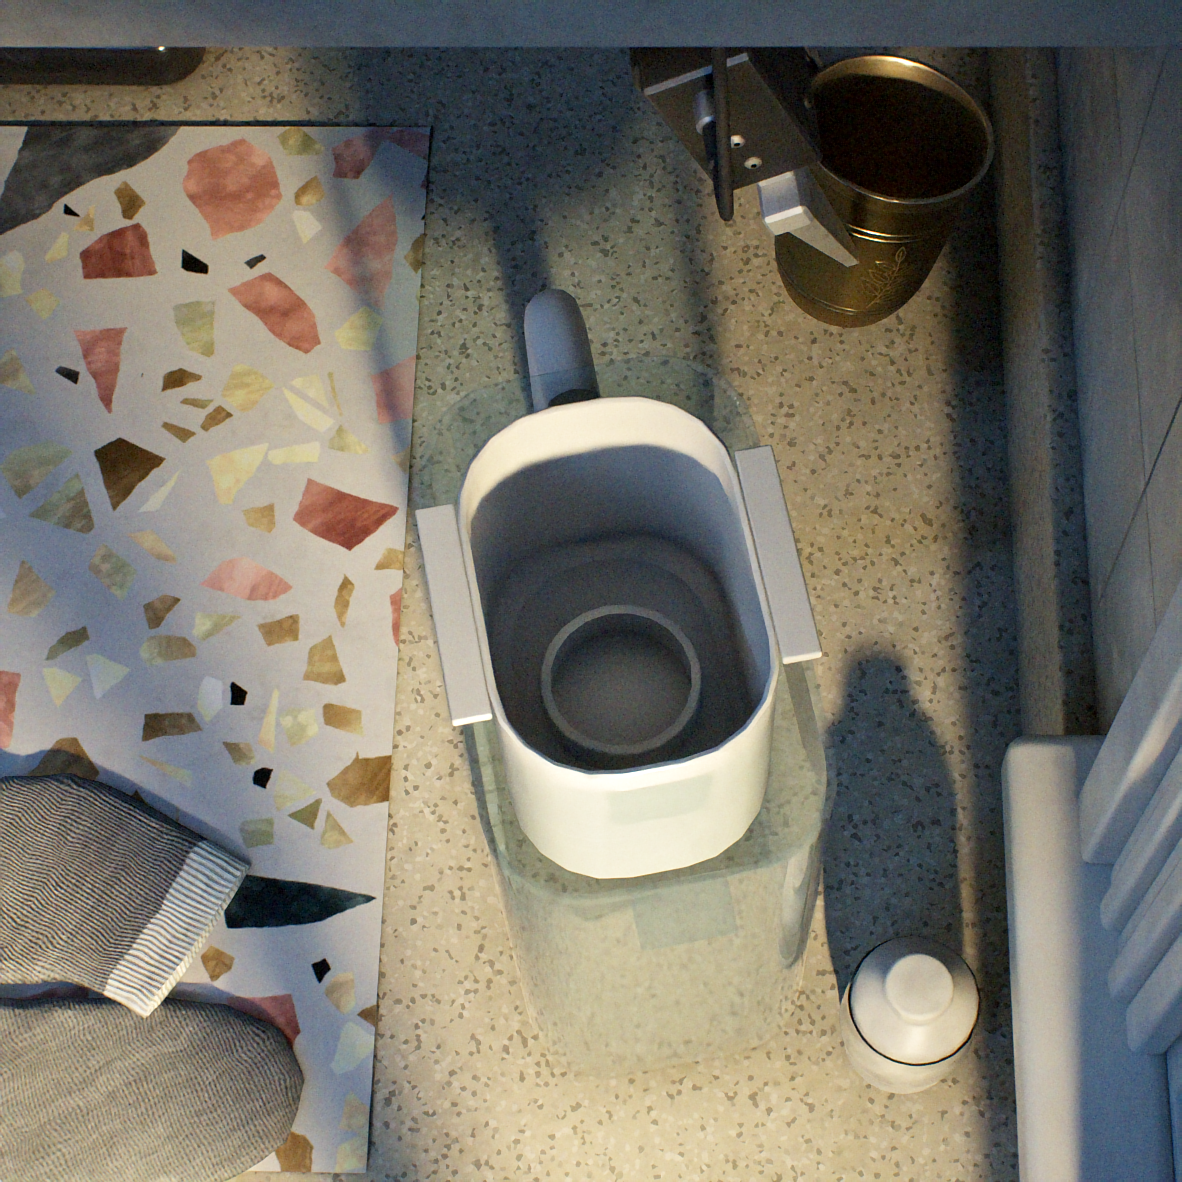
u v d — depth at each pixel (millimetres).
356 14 446
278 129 1058
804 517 976
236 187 1046
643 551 820
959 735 937
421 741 943
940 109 920
